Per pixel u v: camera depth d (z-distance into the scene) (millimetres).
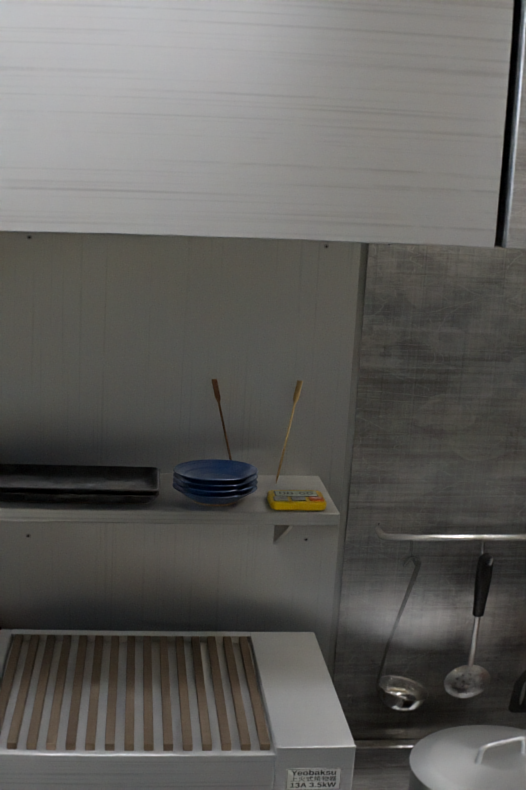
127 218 978
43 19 927
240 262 1641
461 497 1764
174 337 1661
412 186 993
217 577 1765
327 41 954
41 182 963
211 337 1666
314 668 1597
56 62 938
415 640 1822
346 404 1711
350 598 1792
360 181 988
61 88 944
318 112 969
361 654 1820
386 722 1858
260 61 953
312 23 948
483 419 1734
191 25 940
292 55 954
